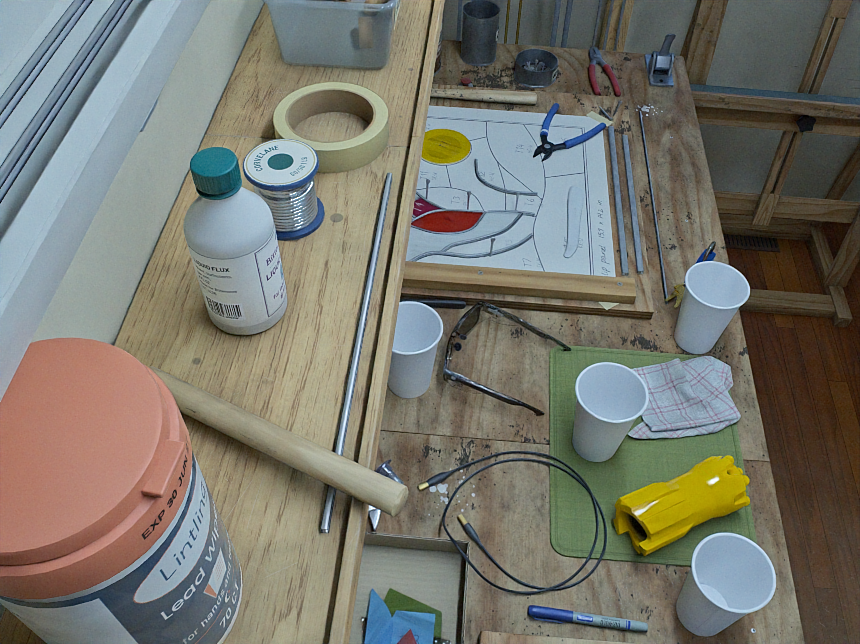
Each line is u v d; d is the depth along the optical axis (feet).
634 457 3.450
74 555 0.940
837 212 7.362
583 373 3.239
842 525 6.381
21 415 1.017
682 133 4.949
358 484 1.505
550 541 3.205
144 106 1.135
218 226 1.612
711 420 3.519
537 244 4.205
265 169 1.952
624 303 3.947
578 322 3.950
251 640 1.410
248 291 1.731
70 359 1.078
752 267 8.231
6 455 0.979
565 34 6.205
